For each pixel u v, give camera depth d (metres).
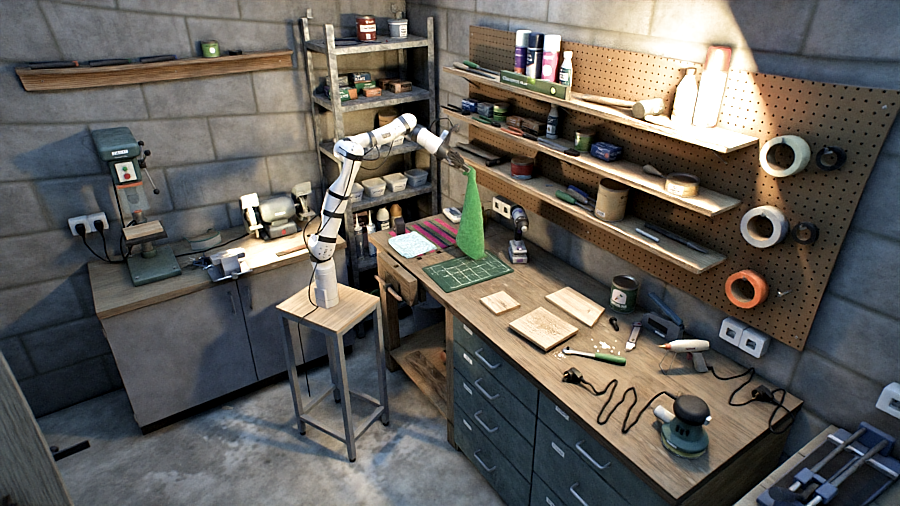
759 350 1.820
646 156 1.990
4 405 1.250
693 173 1.851
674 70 1.809
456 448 2.695
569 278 2.436
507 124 2.502
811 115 1.507
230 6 2.672
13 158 2.447
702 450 1.568
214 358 2.779
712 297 1.917
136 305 2.442
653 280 2.173
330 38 2.650
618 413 1.730
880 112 1.388
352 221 3.109
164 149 2.749
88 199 2.650
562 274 2.467
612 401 1.775
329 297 2.404
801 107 1.522
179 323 2.606
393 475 2.577
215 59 2.655
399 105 3.393
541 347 1.981
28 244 2.593
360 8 3.029
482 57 2.629
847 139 1.454
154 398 2.681
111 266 2.705
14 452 1.301
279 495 2.488
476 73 2.527
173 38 2.591
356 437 2.609
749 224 1.683
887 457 1.604
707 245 1.879
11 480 1.325
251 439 2.773
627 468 1.629
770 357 1.843
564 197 2.218
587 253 2.442
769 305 1.751
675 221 1.960
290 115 3.037
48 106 2.438
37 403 2.892
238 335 2.805
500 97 2.594
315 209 3.340
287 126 3.051
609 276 2.367
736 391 1.812
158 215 2.854
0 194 2.473
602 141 2.128
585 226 2.344
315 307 2.429
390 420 2.875
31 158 2.477
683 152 1.861
